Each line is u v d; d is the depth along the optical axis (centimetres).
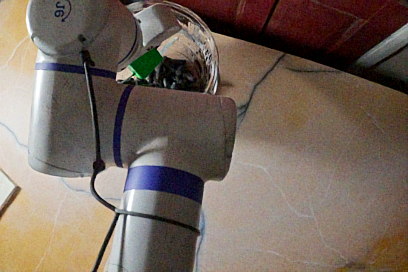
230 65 97.6
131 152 33.3
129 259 27.4
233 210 92.7
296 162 94.3
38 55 33.8
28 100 96.3
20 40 98.7
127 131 32.7
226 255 91.2
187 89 93.4
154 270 26.9
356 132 95.4
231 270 90.6
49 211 92.4
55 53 31.9
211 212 92.6
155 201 29.6
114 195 93.1
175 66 95.2
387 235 91.6
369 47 107.8
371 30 96.9
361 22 95.6
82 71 33.0
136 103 33.4
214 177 34.9
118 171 93.9
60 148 33.2
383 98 96.7
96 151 32.8
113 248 29.5
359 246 91.3
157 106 33.3
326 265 90.7
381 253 91.0
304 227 92.1
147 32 49.6
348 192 93.2
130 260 27.4
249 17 118.5
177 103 33.7
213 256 91.1
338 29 105.3
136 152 33.1
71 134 33.1
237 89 96.8
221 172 34.0
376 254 90.9
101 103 33.2
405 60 105.5
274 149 94.7
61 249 91.1
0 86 96.9
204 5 120.7
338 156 94.5
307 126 95.5
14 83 97.0
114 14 33.8
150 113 33.0
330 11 97.1
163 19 49.4
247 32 131.7
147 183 30.6
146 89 35.3
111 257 29.1
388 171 94.0
